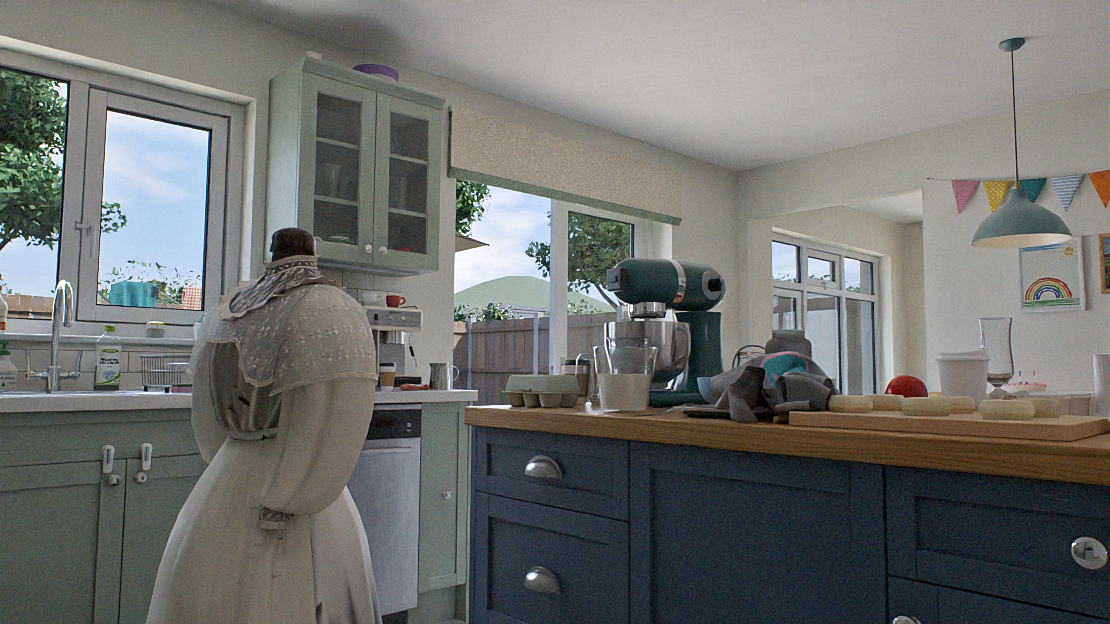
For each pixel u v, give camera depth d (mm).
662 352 1676
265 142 3126
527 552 1524
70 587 2104
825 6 2994
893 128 4474
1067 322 3906
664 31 3224
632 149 4688
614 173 4510
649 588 1278
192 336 3008
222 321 1535
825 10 3027
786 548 1104
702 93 3935
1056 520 859
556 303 4427
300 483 1363
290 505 1352
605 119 4351
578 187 4298
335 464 1385
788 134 4600
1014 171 4128
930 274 4424
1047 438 889
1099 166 3842
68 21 2670
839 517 1047
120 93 2909
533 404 1625
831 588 1050
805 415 1107
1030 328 4028
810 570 1074
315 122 2936
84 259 2787
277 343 1465
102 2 2746
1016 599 877
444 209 3713
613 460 1355
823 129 4501
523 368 11410
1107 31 3194
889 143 4648
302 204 2883
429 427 2910
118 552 2180
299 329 1417
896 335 7110
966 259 4283
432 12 3068
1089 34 3223
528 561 1520
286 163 2967
